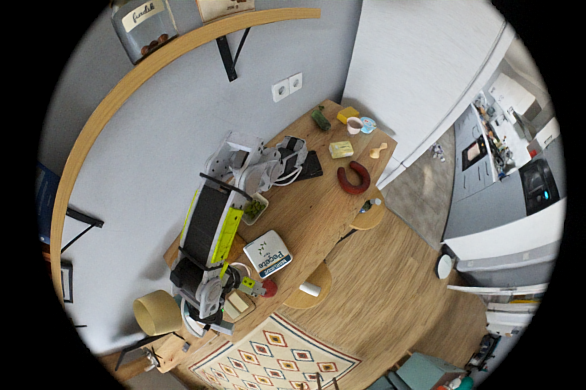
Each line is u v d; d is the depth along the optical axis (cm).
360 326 101.0
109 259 18.0
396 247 132.8
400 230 139.7
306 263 48.5
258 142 19.3
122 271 24.1
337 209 56.1
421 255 126.8
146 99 16.7
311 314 109.2
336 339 96.1
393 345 83.9
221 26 8.3
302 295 65.3
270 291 39.1
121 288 22.9
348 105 87.3
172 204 40.8
